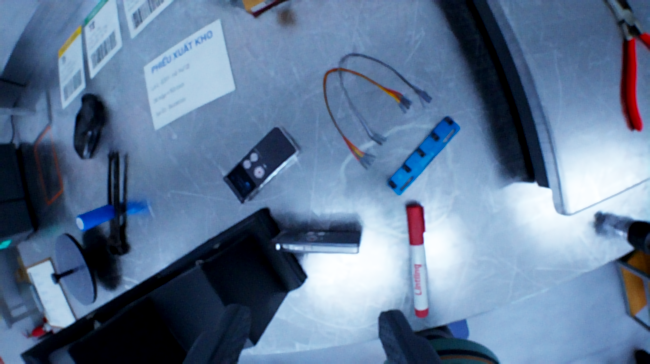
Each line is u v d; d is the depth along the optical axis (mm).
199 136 308
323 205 287
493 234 251
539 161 207
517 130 229
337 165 277
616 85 137
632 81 127
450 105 242
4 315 895
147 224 353
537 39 150
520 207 240
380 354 1248
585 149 154
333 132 272
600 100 144
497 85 227
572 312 982
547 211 233
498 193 244
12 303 1727
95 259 410
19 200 444
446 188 256
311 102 272
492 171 242
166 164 327
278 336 331
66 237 368
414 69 244
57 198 420
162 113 315
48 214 443
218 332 87
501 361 1107
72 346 133
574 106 151
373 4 240
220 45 282
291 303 316
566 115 154
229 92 290
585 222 222
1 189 399
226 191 311
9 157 431
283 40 267
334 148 275
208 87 294
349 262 291
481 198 249
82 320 209
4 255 1802
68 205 410
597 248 221
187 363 68
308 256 300
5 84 364
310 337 320
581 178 158
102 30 324
